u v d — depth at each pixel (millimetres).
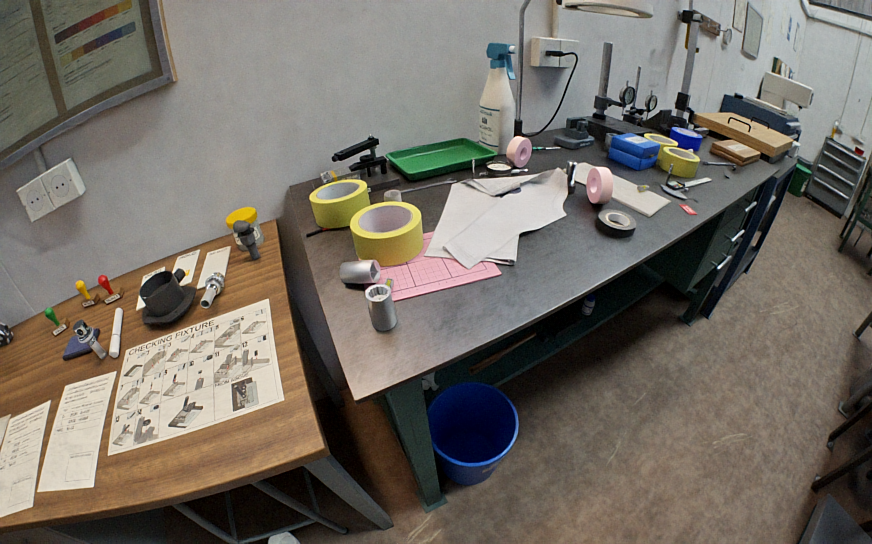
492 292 411
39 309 482
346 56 622
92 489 225
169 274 491
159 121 499
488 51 692
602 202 563
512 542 767
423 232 527
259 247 646
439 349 345
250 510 826
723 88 1428
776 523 566
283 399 370
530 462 968
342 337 362
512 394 1184
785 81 1489
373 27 610
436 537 795
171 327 465
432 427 878
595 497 843
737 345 1218
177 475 274
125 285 562
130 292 542
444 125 828
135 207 553
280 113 625
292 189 702
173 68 450
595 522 778
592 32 854
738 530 612
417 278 435
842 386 856
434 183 668
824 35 1694
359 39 613
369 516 667
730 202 599
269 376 396
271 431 335
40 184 369
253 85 565
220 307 504
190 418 337
